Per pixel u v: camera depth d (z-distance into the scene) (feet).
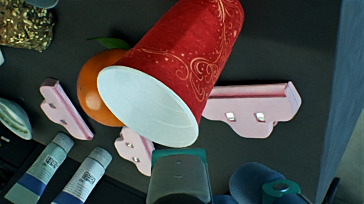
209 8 1.204
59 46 1.949
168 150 0.471
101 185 7.108
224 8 1.222
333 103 1.424
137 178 2.601
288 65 1.352
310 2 1.144
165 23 1.178
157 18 1.495
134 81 1.270
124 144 2.175
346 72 1.751
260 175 0.604
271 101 1.432
